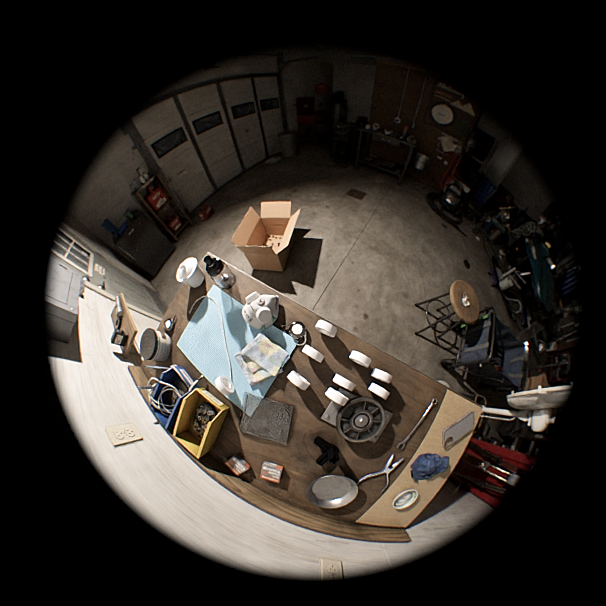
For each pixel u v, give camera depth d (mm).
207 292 513
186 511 99
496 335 913
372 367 424
